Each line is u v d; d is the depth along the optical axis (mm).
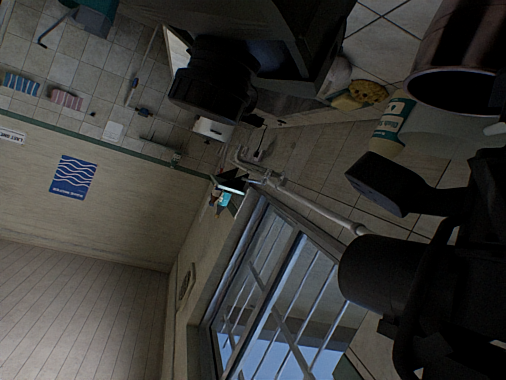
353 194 776
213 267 1786
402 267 173
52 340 1936
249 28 144
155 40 2797
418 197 184
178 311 2191
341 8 192
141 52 2793
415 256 174
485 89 249
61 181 2900
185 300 2066
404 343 146
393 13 348
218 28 154
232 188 1736
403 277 169
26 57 2589
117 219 3119
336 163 918
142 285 2965
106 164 2963
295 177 1164
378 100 587
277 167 1403
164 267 3374
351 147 875
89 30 2548
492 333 131
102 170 2968
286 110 1203
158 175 3112
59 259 2904
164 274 3350
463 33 190
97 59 2721
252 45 166
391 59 456
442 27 204
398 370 142
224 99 172
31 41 2570
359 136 858
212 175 2096
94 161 2930
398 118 531
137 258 3256
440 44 202
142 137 2977
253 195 1736
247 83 189
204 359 1557
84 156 2897
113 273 2996
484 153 163
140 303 2660
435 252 157
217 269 1796
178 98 172
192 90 169
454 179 524
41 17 2546
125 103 2801
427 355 142
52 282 2519
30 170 2813
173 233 3303
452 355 157
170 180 3155
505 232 143
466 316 142
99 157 2932
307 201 846
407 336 146
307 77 196
